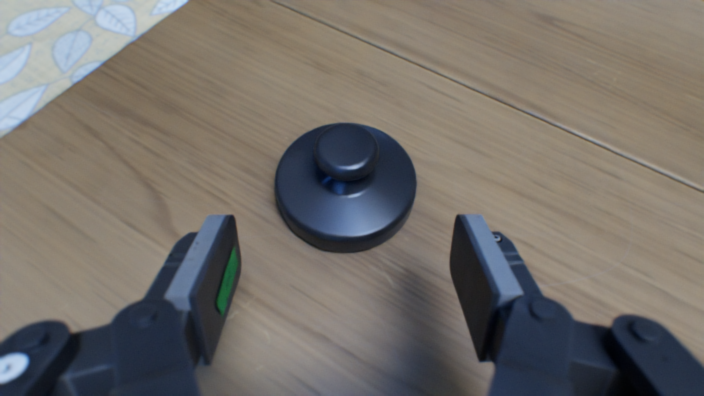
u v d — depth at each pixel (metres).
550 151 0.208
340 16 0.253
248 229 0.181
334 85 0.225
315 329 0.162
